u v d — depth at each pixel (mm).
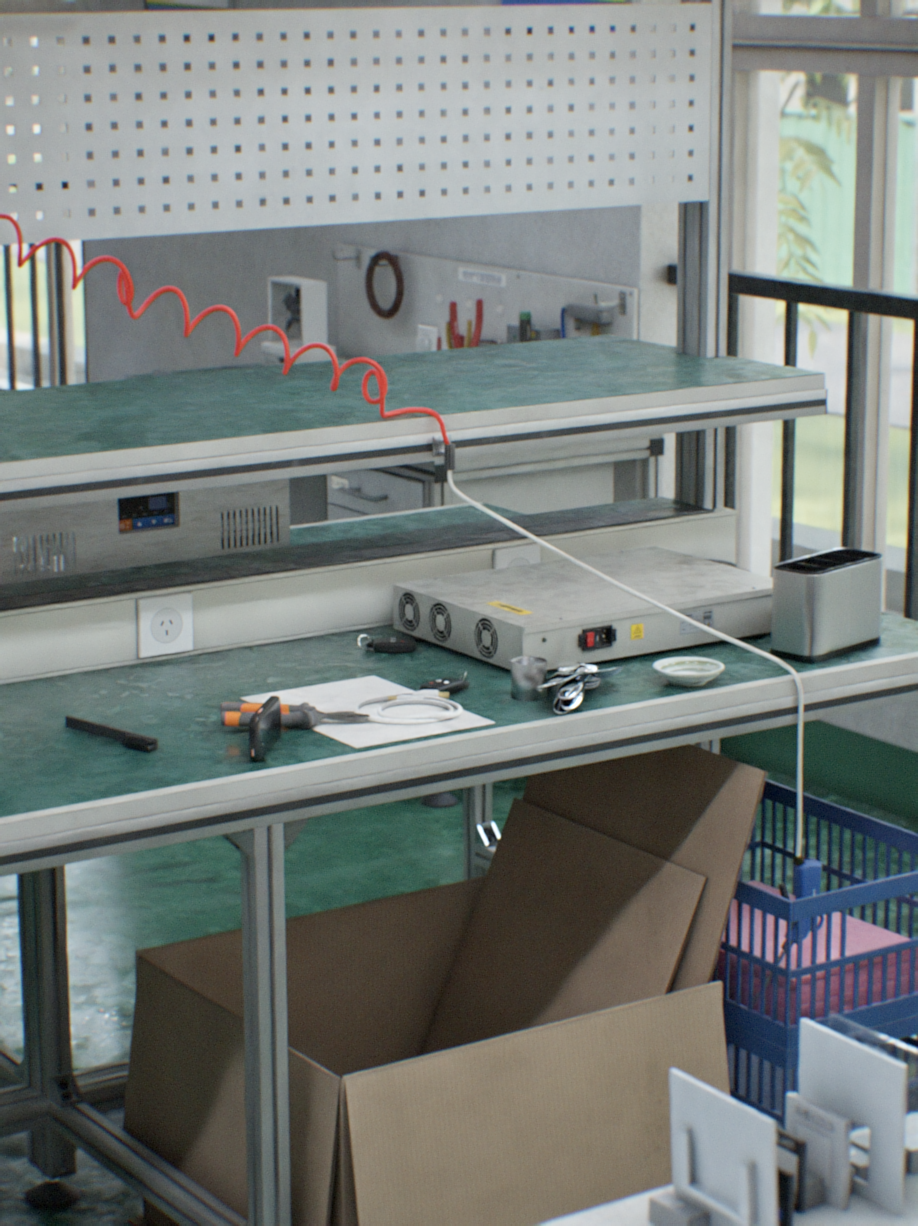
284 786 3434
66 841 3279
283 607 4076
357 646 4053
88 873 5598
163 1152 3901
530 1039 3665
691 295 4478
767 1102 4214
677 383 4194
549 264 6494
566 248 6431
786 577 3941
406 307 7005
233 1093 3741
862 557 4062
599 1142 3731
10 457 3594
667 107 4332
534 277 6530
